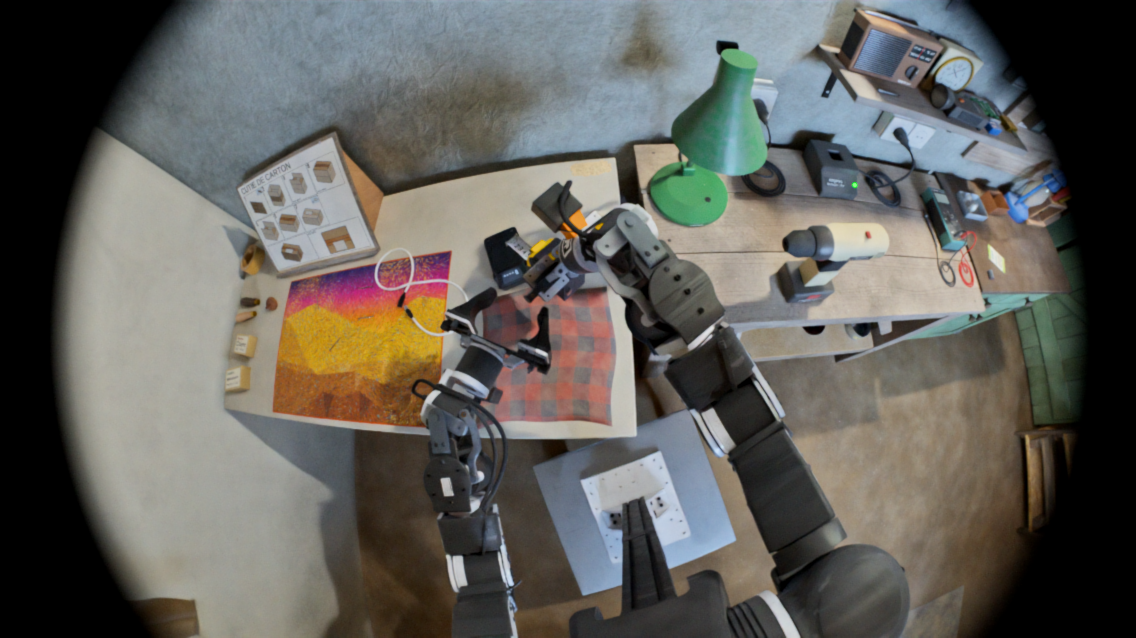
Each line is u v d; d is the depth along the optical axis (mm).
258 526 819
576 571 819
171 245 581
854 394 1227
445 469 385
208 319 748
